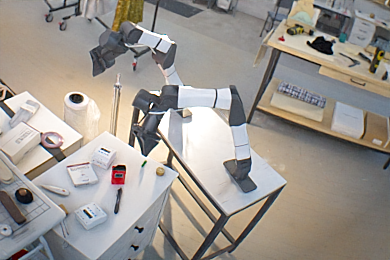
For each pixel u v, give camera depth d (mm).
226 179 1123
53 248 865
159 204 1121
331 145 2534
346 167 2204
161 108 1000
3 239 495
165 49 1325
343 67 2227
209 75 3574
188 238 1454
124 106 2697
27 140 1167
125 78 3151
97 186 975
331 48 2446
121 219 849
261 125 2780
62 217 668
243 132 1043
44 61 3048
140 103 1014
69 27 3970
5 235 507
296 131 2735
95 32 4017
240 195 1037
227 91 1024
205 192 1062
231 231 1539
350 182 2000
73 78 2911
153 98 1026
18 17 3848
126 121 2500
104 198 926
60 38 3622
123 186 1010
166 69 1374
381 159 2277
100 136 1257
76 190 924
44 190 870
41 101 2429
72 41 3630
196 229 1536
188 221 1596
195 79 3428
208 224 1588
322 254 1277
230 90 1038
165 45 1321
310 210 1722
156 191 1021
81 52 3438
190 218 1624
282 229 1554
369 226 1450
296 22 2918
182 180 1815
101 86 2910
